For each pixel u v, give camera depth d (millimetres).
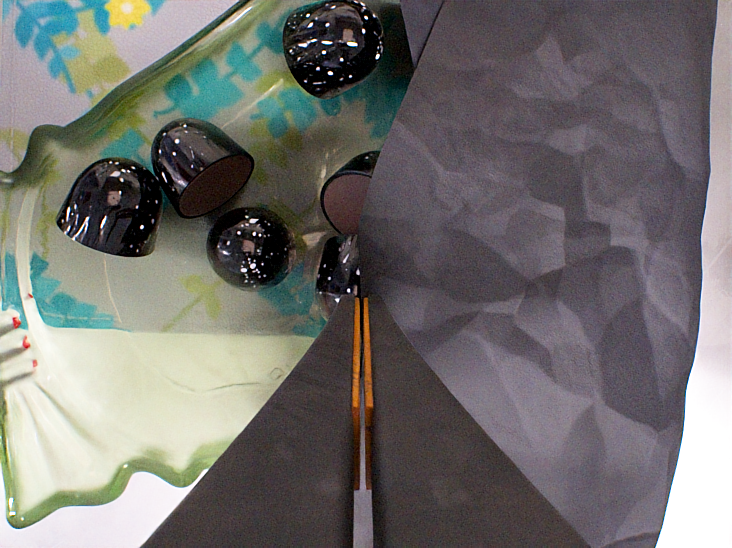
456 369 147
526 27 145
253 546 56
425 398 85
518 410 148
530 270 147
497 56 143
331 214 159
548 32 145
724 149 187
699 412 189
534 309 147
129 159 149
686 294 157
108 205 140
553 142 146
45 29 172
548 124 146
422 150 140
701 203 158
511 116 144
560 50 146
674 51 148
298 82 156
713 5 155
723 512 190
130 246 147
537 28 145
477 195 144
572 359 148
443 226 144
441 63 140
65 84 173
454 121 141
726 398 189
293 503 62
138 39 173
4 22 172
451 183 142
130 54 173
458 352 147
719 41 186
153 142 149
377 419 81
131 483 181
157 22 174
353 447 83
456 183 143
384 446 73
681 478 189
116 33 173
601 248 149
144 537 182
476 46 142
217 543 56
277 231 155
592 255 149
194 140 144
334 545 57
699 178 156
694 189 155
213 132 149
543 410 148
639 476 155
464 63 141
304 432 76
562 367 148
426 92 139
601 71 147
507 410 148
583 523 153
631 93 148
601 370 150
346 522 62
